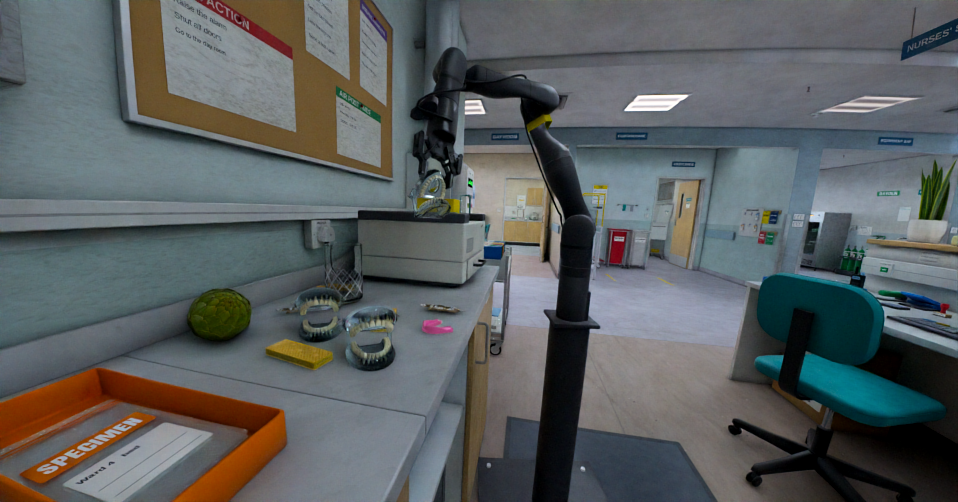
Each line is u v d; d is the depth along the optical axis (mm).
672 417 1664
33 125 349
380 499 242
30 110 345
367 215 953
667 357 2396
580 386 939
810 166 4152
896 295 1525
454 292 880
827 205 7342
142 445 265
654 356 2409
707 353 2481
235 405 299
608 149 6556
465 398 893
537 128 930
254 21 624
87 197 406
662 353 2466
